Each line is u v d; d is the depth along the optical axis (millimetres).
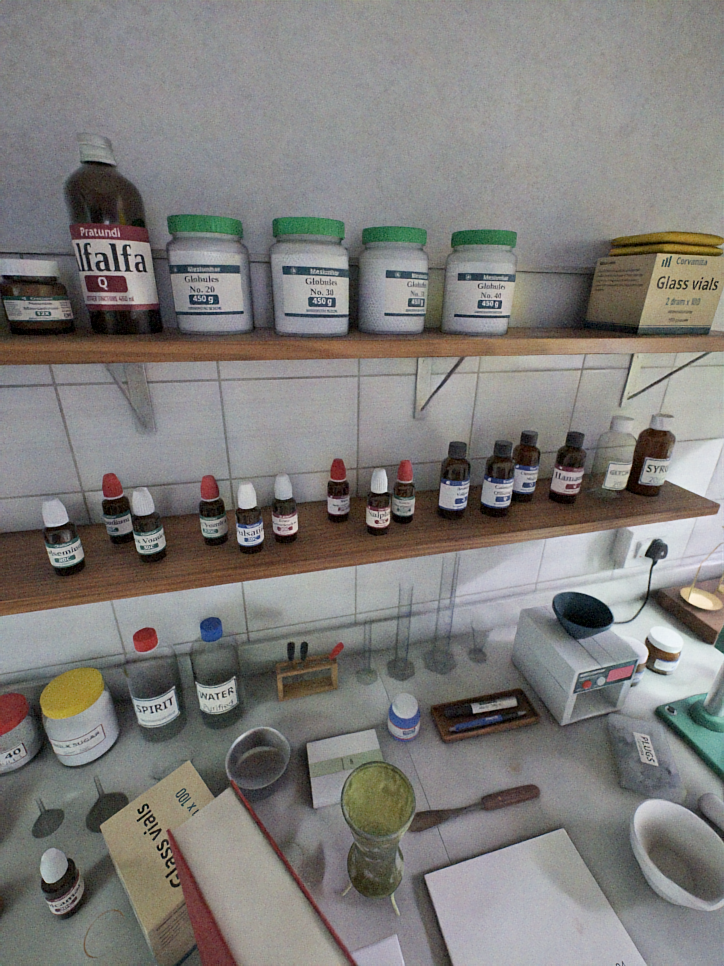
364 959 470
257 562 555
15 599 481
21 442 573
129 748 679
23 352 394
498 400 740
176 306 484
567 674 696
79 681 653
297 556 569
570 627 716
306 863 548
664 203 682
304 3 480
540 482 808
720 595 990
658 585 1034
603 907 508
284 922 301
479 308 529
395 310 522
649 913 510
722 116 653
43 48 441
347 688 789
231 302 479
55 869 470
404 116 546
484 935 483
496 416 751
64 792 618
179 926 443
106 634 714
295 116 517
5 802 605
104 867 540
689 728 712
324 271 459
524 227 639
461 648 883
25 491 598
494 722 723
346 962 284
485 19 529
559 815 604
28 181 477
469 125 569
